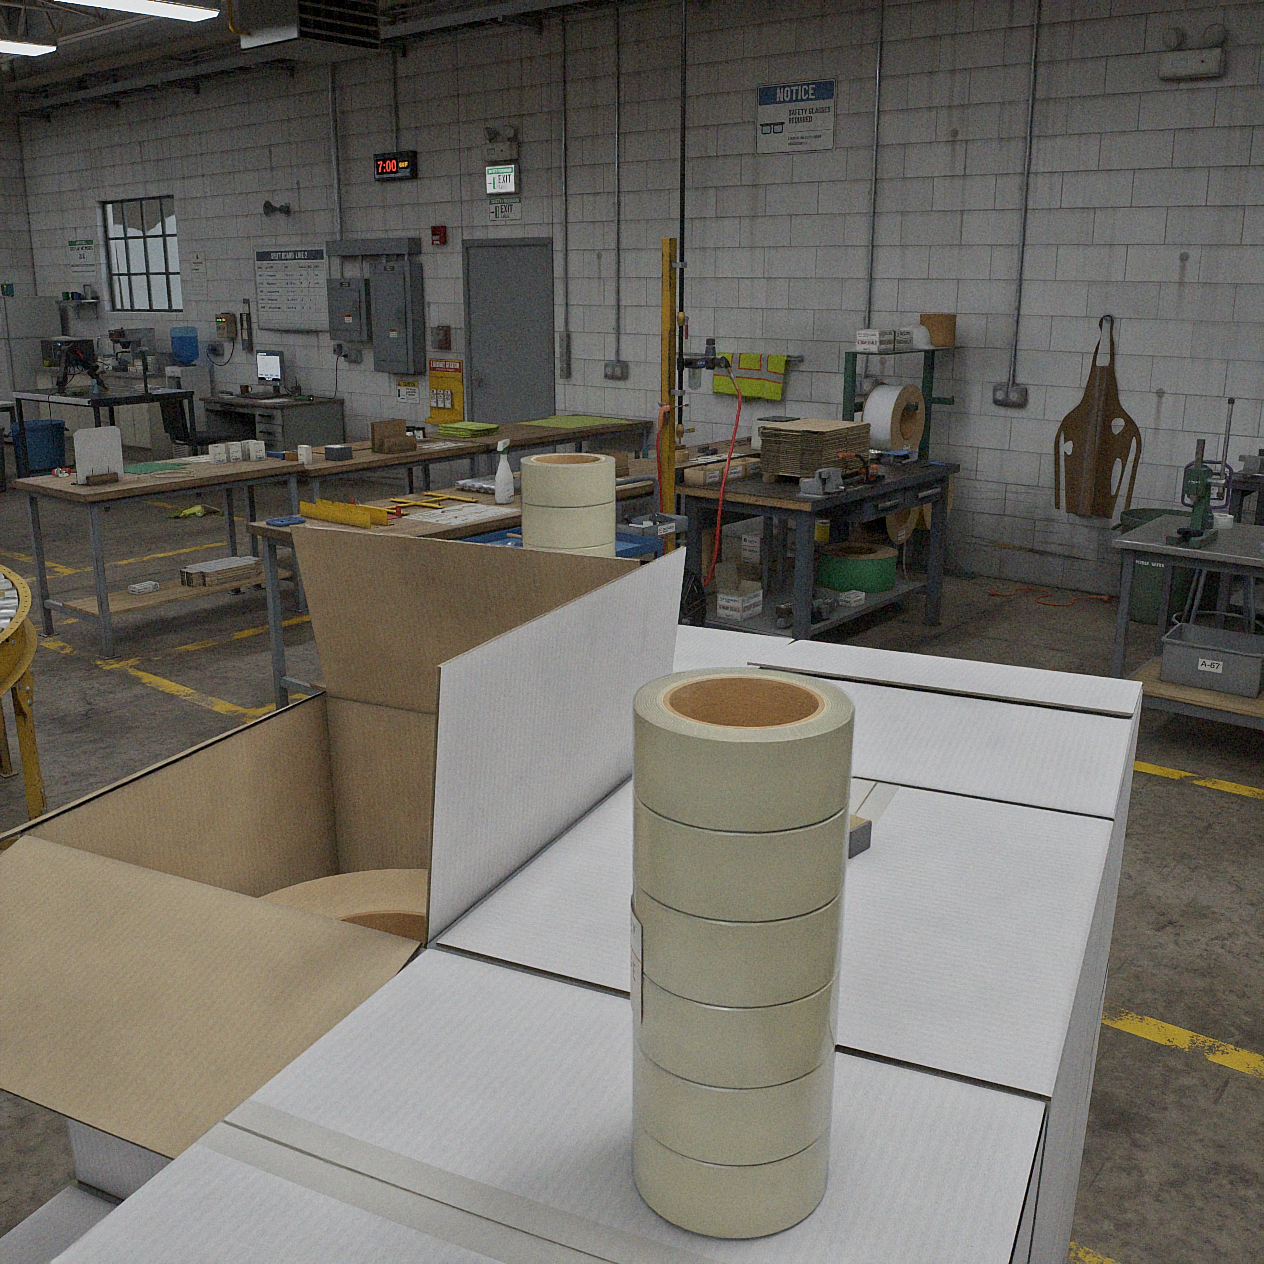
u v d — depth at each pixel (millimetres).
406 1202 689
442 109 9962
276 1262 643
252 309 12108
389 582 1417
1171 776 4727
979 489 7798
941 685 1475
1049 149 7067
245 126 11585
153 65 12307
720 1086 634
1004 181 7272
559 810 1141
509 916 1001
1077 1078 1106
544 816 1113
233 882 1433
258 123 11456
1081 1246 2406
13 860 1117
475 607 1380
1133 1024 3143
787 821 594
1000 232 7355
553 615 1040
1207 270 6679
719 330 8761
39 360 14192
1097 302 7090
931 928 985
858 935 975
